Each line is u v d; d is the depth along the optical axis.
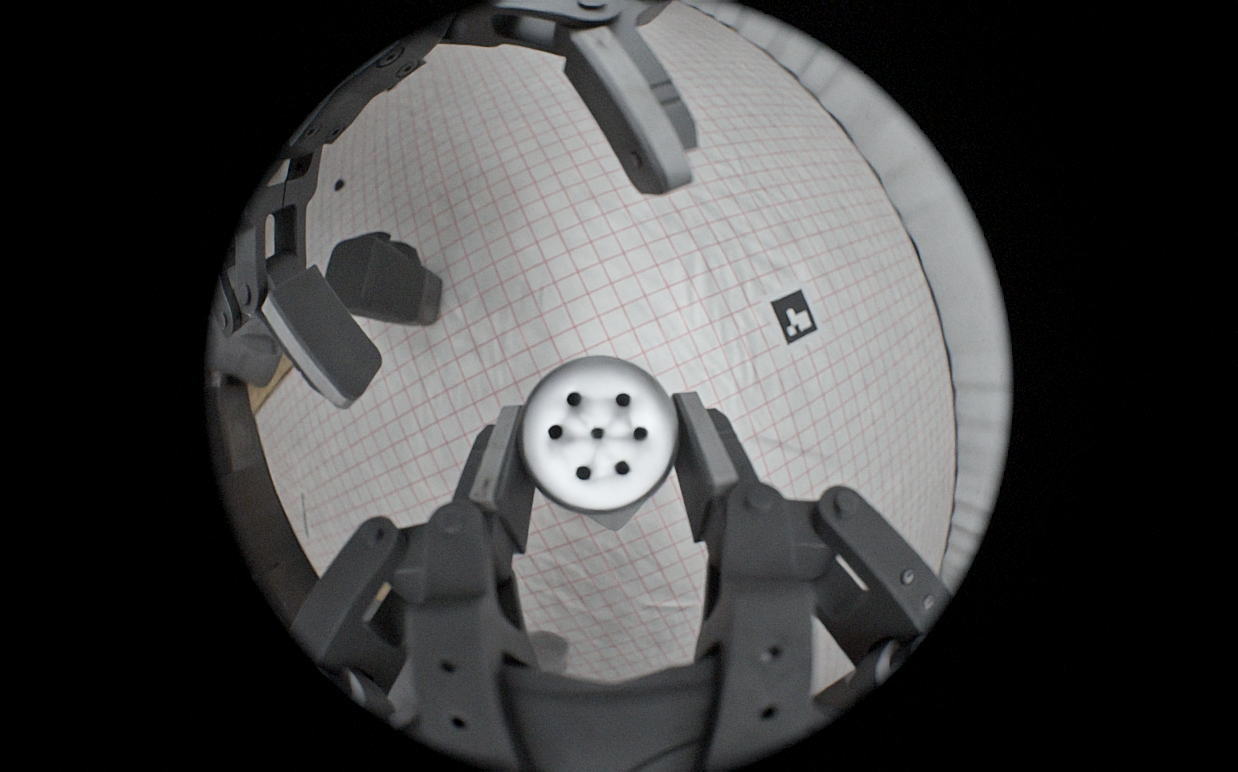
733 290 0.349
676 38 0.332
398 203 0.343
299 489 0.352
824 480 0.357
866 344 0.352
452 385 0.351
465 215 0.345
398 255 0.236
